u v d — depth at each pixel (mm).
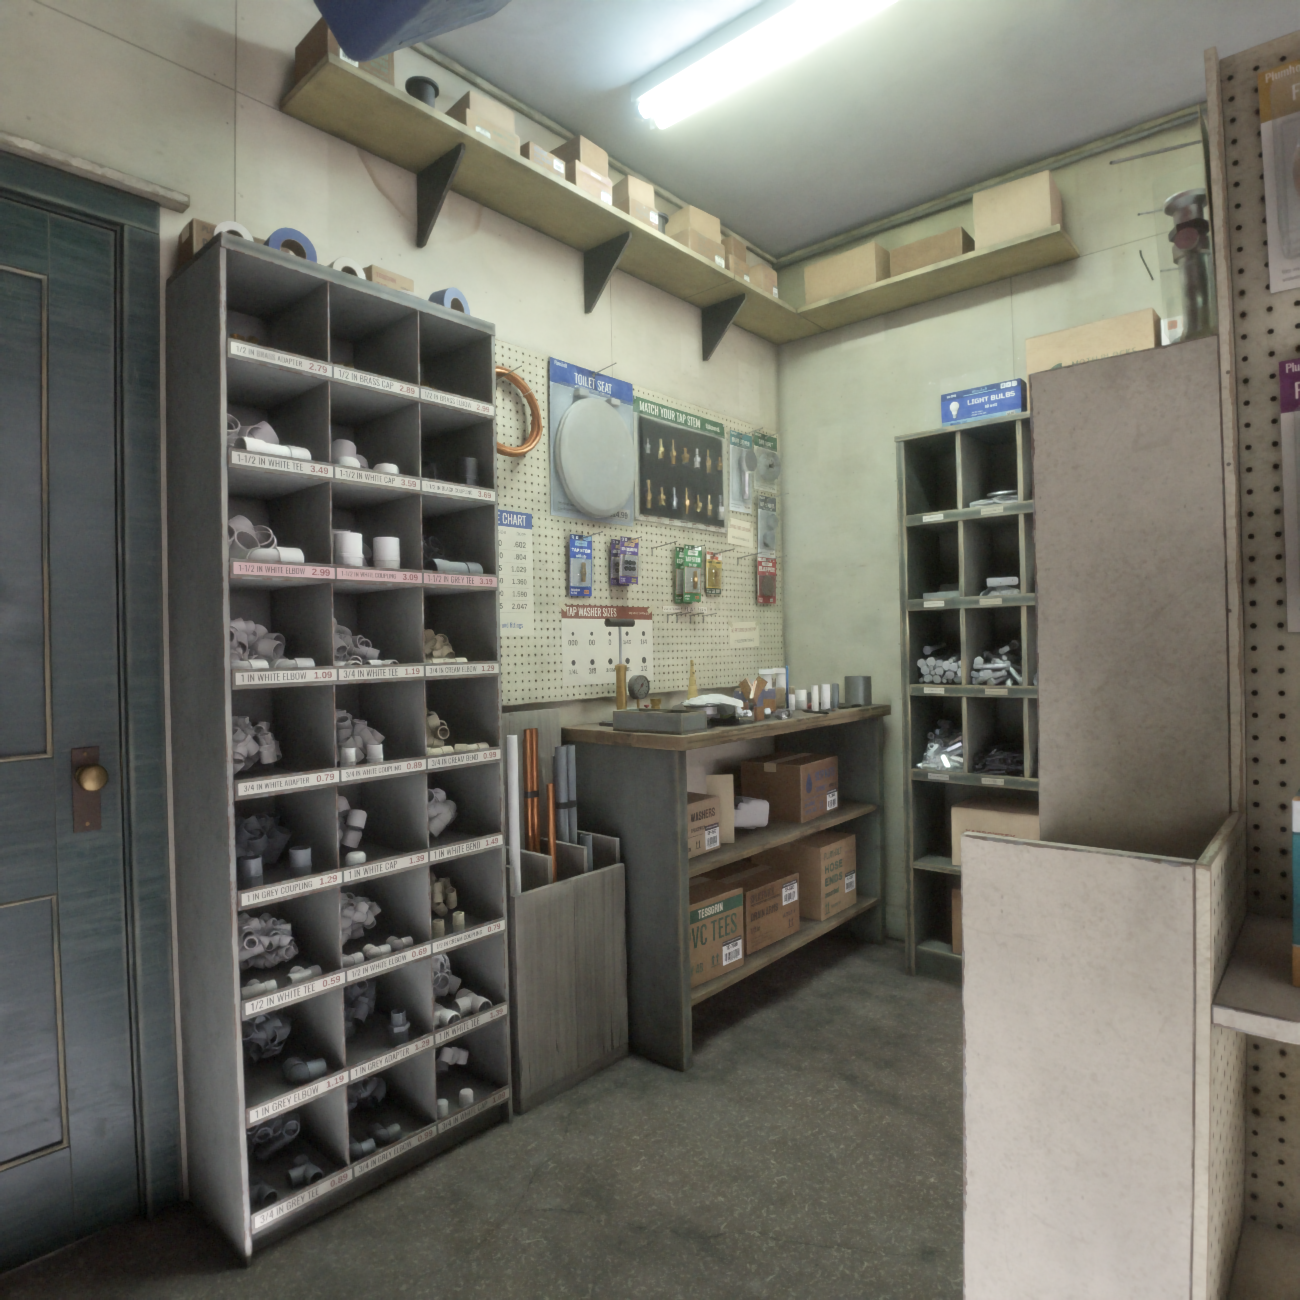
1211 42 2192
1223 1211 772
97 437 1606
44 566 1539
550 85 2358
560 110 2473
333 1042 1691
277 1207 1546
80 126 1579
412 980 1875
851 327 3266
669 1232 1591
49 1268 1491
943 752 2812
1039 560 1036
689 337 3038
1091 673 998
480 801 2030
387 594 1919
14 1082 1490
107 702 1613
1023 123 2563
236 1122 1511
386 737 1930
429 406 1863
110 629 1620
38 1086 1518
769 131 2598
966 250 2779
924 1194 1681
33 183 1505
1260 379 902
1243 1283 819
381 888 1957
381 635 1939
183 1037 1686
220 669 1514
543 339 2496
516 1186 1740
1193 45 2205
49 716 1539
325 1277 1479
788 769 2846
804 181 2890
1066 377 1011
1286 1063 892
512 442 2372
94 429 1602
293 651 1779
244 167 1823
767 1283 1452
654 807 2266
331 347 1971
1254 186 901
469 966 2072
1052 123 2563
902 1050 2296
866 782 3144
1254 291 904
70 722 1565
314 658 1715
